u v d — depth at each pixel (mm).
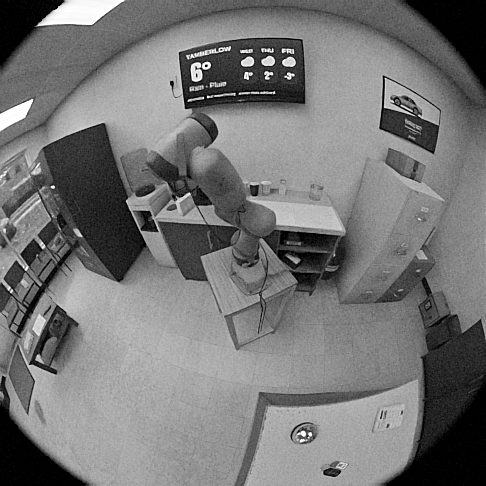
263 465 141
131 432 507
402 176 723
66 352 936
